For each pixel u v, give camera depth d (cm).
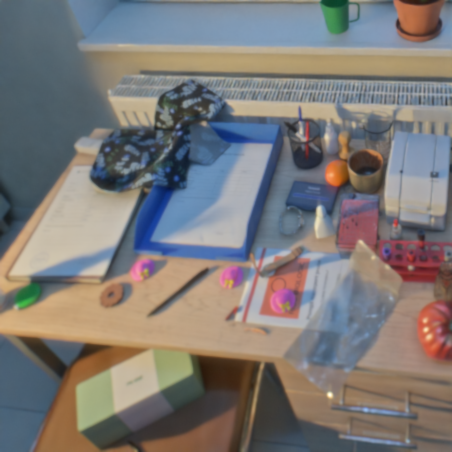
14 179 196.0
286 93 142.4
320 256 108.3
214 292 103.8
